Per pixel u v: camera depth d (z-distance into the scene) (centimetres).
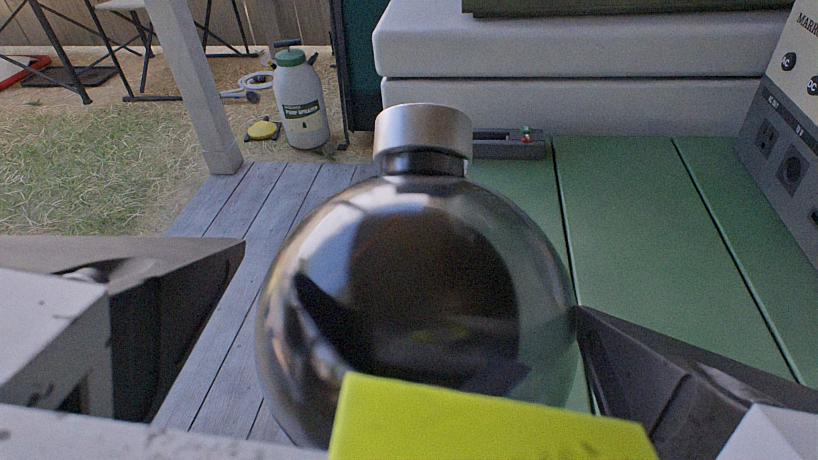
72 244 8.7
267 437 109.7
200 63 168.3
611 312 38.4
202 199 180.7
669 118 62.5
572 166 54.0
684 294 39.4
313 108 193.9
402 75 63.1
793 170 44.8
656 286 40.2
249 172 193.0
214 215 172.9
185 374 123.4
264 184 186.1
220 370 124.4
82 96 246.9
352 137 208.5
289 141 204.2
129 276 7.5
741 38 55.5
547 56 59.2
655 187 50.3
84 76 276.6
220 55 288.8
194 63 164.9
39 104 252.7
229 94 239.9
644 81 60.3
